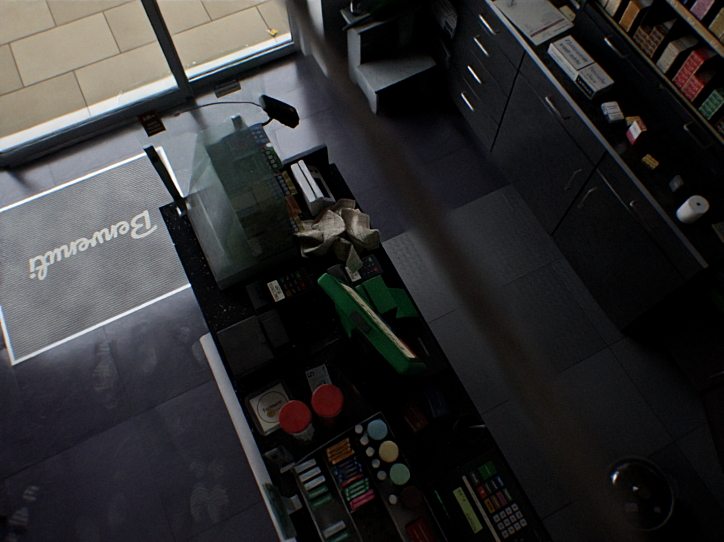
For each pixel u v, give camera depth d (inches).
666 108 85.79
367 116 5.43
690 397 106.20
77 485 99.88
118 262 117.26
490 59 107.87
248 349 61.27
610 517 4.04
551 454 102.06
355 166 126.79
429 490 61.51
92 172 126.06
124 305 113.46
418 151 128.42
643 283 94.20
